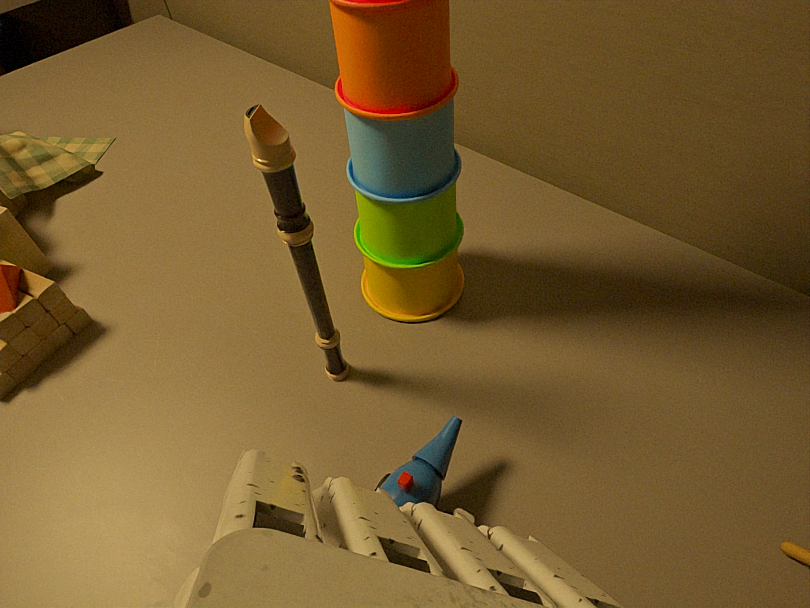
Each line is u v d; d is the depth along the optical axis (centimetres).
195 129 76.0
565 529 38.1
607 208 62.5
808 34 40.4
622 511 38.7
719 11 43.4
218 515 40.2
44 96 85.1
